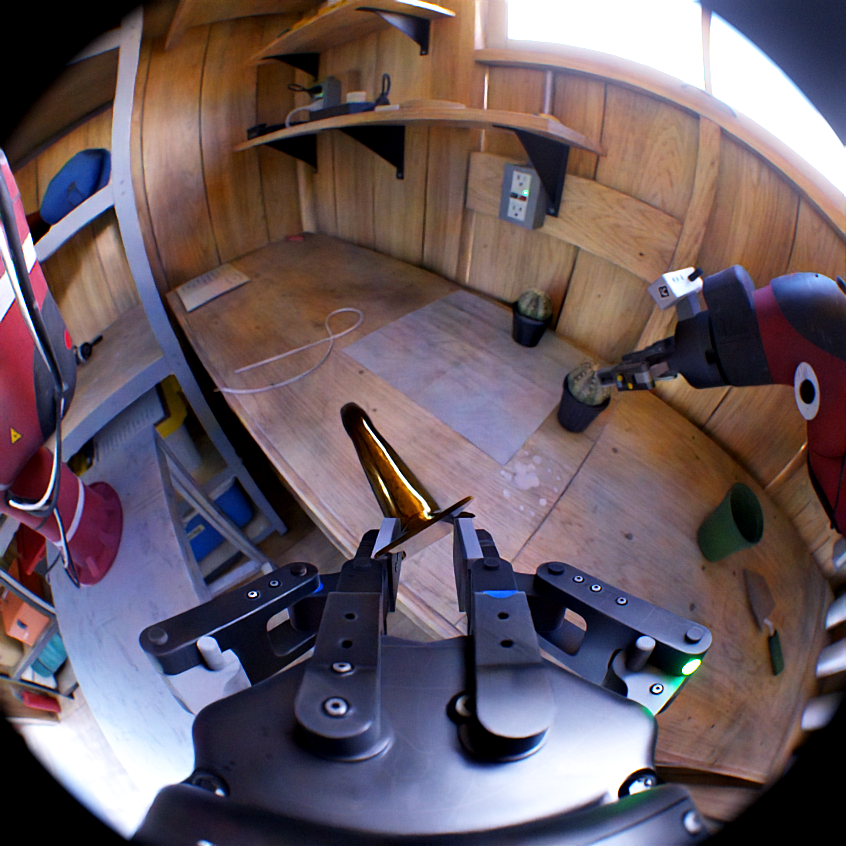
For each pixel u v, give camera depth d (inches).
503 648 2.00
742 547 10.12
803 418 11.12
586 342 25.39
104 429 24.25
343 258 32.99
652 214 14.05
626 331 22.01
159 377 21.55
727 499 11.42
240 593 2.81
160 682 9.03
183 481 23.60
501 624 2.29
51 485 6.01
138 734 5.44
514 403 19.51
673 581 12.20
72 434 15.73
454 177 22.24
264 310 25.94
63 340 6.20
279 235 39.87
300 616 3.22
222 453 31.40
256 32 10.18
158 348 21.66
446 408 19.10
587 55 7.69
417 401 19.37
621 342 22.87
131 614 11.12
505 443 17.65
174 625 2.03
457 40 12.12
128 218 12.09
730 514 10.76
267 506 42.04
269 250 36.07
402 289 28.15
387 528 4.82
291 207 38.16
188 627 2.07
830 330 2.32
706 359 8.30
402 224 31.65
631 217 15.32
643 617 2.20
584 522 14.72
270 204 35.48
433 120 12.12
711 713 5.88
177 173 22.31
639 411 19.81
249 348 22.45
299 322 24.56
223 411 50.06
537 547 13.96
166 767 4.49
